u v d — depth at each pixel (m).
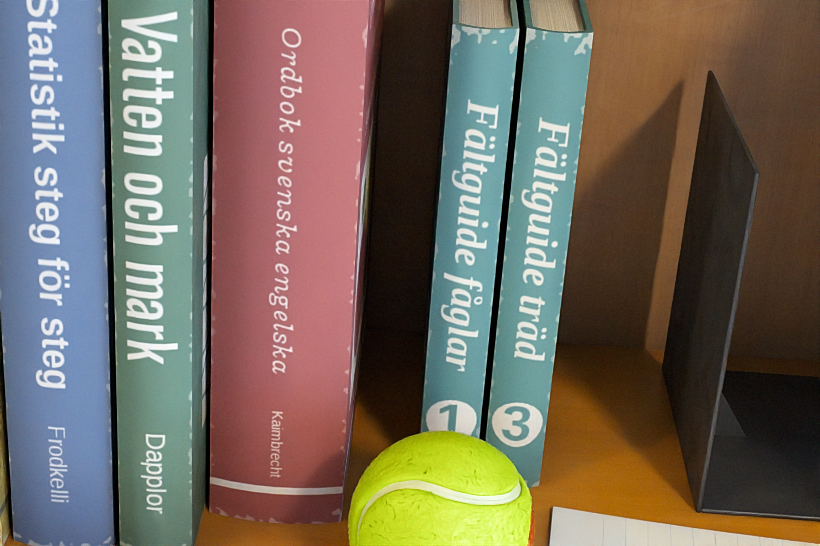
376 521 0.525
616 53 0.688
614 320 0.746
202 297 0.557
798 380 0.728
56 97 0.499
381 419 0.676
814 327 0.744
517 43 0.553
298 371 0.572
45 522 0.572
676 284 0.709
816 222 0.720
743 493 0.637
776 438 0.678
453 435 0.543
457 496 0.521
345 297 0.561
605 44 0.686
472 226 0.581
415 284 0.741
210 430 0.589
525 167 0.573
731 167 0.603
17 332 0.539
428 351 0.609
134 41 0.487
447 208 0.580
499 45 0.550
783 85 0.692
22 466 0.564
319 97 0.525
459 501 0.520
